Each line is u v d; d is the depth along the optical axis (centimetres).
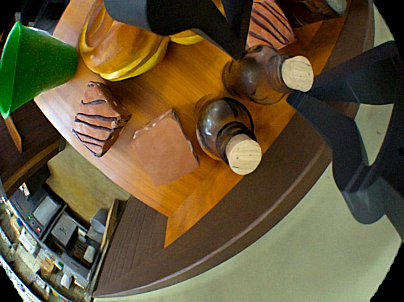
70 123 14.1
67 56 8.8
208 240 10.2
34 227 69.2
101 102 11.1
